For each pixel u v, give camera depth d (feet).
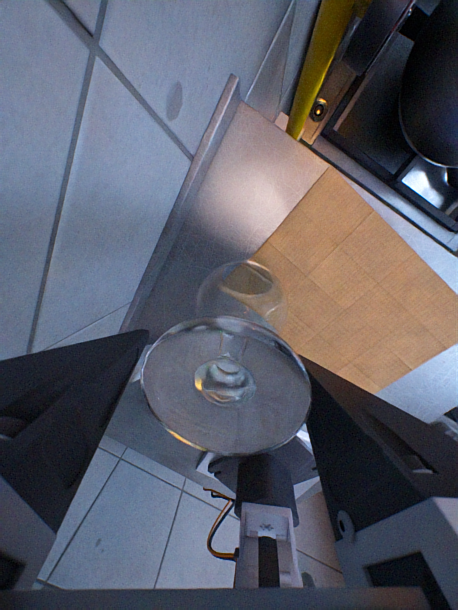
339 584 1.872
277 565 0.762
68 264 0.439
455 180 2.036
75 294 0.519
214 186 0.776
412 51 1.431
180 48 0.384
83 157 0.335
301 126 1.212
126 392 1.245
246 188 0.764
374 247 0.768
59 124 0.278
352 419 0.186
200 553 1.547
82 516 1.384
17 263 0.335
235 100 0.637
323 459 0.214
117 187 0.440
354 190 0.712
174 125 0.493
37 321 0.460
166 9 0.320
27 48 0.214
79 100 0.284
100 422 0.195
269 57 0.757
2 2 0.185
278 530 0.980
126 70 0.318
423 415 1.025
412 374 0.952
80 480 0.171
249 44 0.587
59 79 0.251
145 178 0.508
